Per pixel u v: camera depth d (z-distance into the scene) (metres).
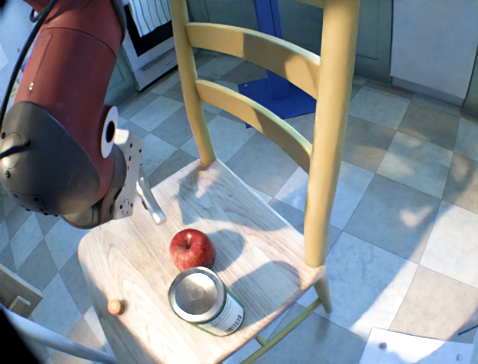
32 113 0.131
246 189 0.548
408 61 1.278
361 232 0.926
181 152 1.353
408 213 0.943
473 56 1.018
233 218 0.504
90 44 0.162
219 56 2.117
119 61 1.636
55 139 0.142
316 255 0.388
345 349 0.656
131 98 1.887
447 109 1.318
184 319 0.279
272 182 1.142
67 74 0.150
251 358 0.518
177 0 0.388
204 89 0.486
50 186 0.140
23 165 0.124
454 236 0.836
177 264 0.389
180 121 1.547
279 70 0.317
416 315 0.681
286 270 0.421
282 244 0.455
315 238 0.356
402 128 1.259
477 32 0.929
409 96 1.432
